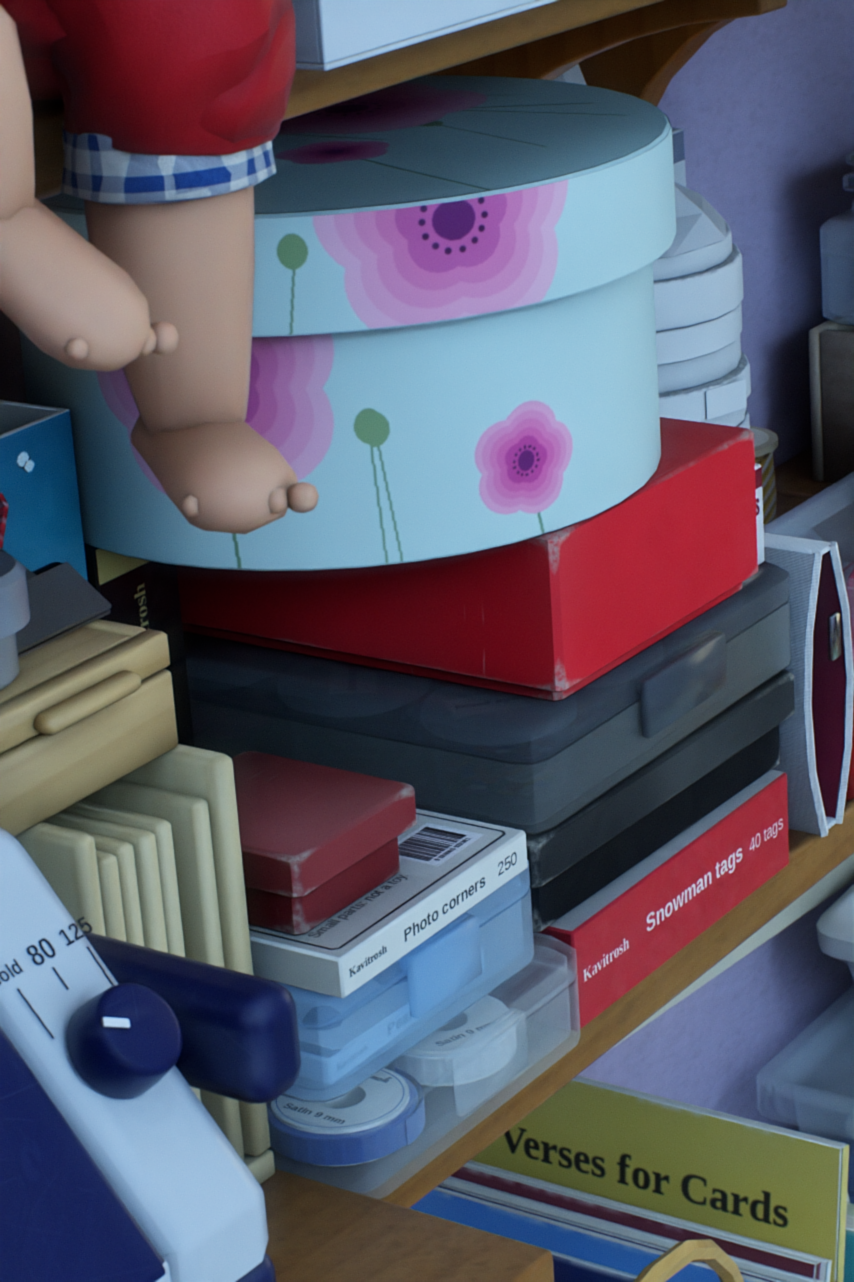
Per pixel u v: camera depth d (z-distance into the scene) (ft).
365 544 2.900
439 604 3.062
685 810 3.276
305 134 3.111
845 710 3.527
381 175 2.894
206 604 3.242
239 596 3.212
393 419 2.864
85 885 2.512
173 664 3.156
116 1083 2.241
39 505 2.951
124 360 2.069
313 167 2.951
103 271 2.068
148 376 2.288
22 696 2.516
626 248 2.931
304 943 2.728
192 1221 2.247
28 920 2.297
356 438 2.864
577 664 3.026
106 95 2.173
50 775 2.537
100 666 2.572
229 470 2.231
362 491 2.882
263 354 2.842
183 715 3.182
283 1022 2.310
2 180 2.046
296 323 2.801
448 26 2.506
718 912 3.331
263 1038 2.298
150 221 2.224
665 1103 3.935
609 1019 3.197
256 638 3.237
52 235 2.070
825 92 4.805
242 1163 2.311
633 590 3.093
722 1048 4.991
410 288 2.799
